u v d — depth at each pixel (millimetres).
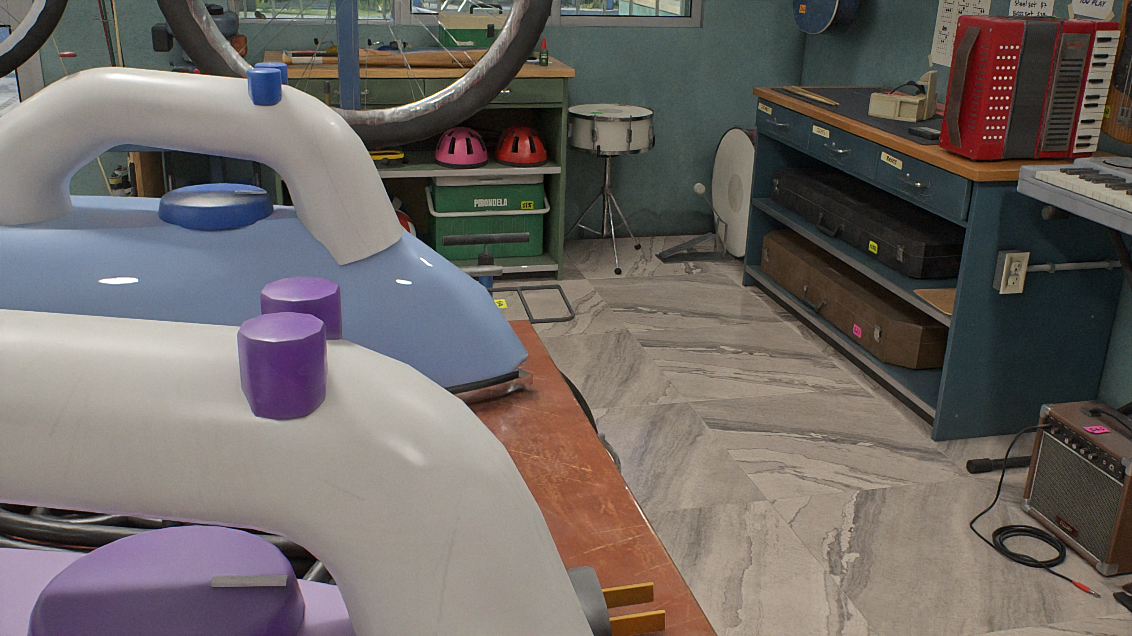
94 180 4278
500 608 157
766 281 4105
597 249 4745
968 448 3022
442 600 154
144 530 305
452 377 421
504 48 1825
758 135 4105
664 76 4709
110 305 372
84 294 370
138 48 4149
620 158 4793
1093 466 2453
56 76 4112
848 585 2372
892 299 3488
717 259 4635
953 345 2949
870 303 3443
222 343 152
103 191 4301
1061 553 2502
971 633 2223
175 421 145
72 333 150
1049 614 2294
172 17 1672
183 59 3995
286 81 397
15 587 179
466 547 154
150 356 148
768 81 4838
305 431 147
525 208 4296
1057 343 3037
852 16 4165
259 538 183
